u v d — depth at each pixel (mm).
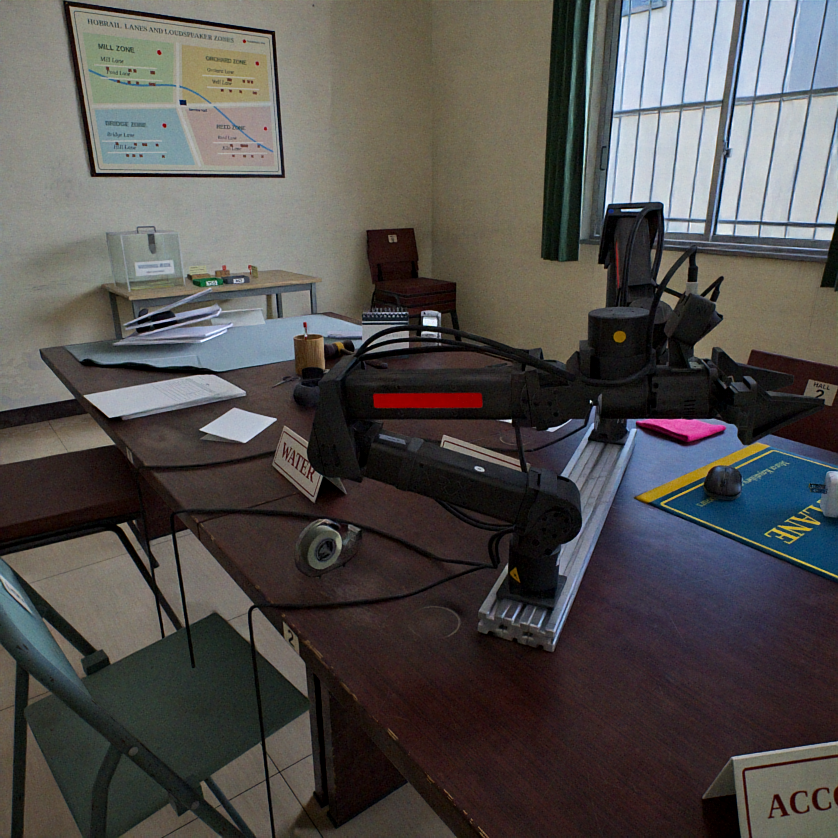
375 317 1966
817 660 716
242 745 1027
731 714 643
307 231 4374
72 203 3508
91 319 3717
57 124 3372
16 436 3479
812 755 509
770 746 606
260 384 1737
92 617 2004
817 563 899
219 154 3891
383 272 4637
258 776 1459
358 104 4351
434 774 579
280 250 4295
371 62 4327
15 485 1768
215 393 1592
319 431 733
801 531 983
